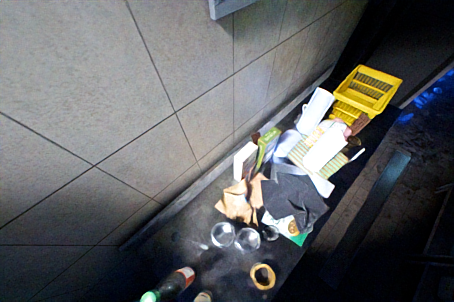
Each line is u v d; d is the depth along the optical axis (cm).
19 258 28.2
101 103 22.2
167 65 25.4
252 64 40.4
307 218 53.8
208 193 63.6
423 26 117.9
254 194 62.3
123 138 27.9
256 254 54.2
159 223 54.4
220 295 49.4
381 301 119.8
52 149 21.5
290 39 45.5
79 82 19.2
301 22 44.0
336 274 127.4
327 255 133.2
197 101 35.0
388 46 136.4
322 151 56.4
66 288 44.2
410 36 125.0
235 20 28.9
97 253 44.2
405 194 155.4
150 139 32.3
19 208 23.2
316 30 53.1
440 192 156.1
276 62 47.9
